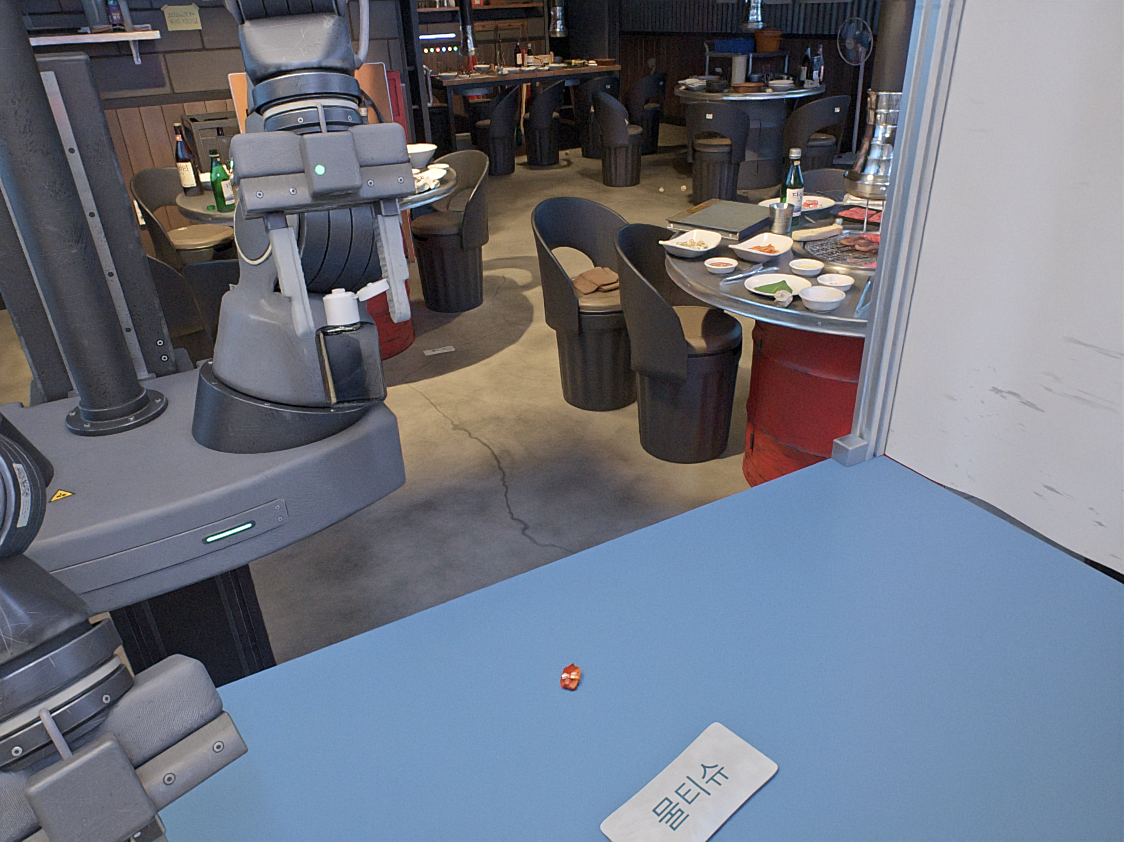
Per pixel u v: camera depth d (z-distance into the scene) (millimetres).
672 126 8987
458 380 3155
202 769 329
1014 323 786
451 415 2889
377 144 527
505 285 4188
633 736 613
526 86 9120
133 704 319
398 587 2045
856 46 6268
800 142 5286
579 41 10103
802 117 5198
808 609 730
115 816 292
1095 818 538
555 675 671
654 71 9121
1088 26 661
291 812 566
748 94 5428
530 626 725
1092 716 612
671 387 2400
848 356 1975
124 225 792
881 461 952
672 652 689
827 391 2041
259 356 682
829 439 2095
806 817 547
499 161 6793
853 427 957
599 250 2935
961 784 565
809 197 2592
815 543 816
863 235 2201
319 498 710
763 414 2247
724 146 5247
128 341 831
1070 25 672
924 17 745
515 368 3236
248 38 500
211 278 2304
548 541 2193
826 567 782
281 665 694
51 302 698
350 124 520
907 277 856
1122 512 740
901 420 930
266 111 510
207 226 3806
